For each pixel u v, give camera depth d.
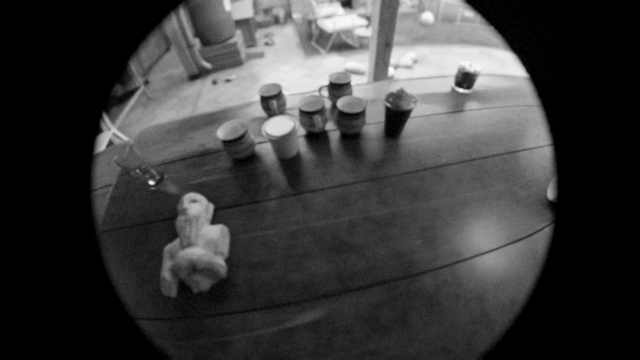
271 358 0.325
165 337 0.340
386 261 0.412
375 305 0.367
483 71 2.417
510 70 2.496
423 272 0.402
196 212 0.417
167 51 3.752
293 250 0.436
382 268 0.404
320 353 0.327
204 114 0.754
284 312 0.369
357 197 0.502
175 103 2.344
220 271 0.387
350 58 2.678
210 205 0.461
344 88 0.655
